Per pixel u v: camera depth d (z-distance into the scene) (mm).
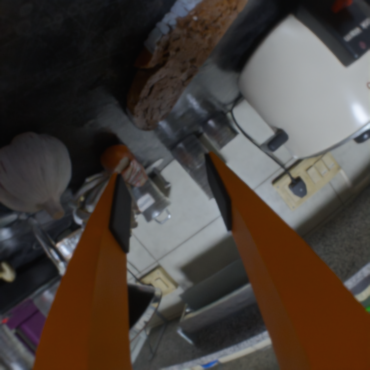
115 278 59
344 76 167
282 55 194
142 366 514
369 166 515
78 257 53
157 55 124
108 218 68
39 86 89
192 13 107
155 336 664
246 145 584
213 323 461
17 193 91
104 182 256
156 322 740
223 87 337
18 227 199
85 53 95
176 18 108
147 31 112
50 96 102
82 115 143
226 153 598
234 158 596
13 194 91
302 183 516
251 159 587
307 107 210
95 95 135
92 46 94
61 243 339
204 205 632
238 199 63
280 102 234
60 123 130
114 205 73
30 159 92
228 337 440
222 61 235
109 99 152
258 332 391
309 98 202
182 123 362
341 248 424
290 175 528
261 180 590
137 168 298
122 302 58
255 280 55
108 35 95
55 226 311
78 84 112
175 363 453
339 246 435
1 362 394
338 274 365
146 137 294
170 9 105
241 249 67
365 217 431
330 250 452
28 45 63
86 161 214
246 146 584
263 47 204
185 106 295
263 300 50
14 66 66
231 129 476
